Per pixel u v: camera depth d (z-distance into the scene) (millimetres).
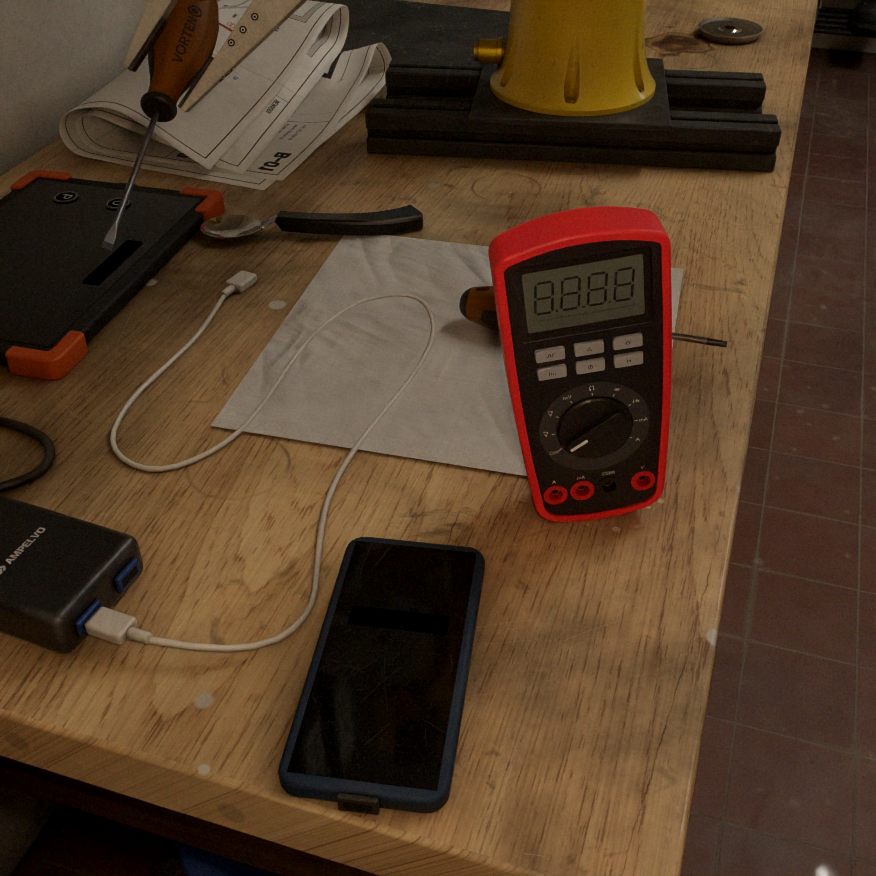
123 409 677
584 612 541
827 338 2143
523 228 501
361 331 753
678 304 779
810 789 1319
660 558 572
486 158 998
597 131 966
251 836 571
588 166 982
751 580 1606
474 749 476
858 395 1985
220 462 640
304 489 619
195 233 872
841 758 1354
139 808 594
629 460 570
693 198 926
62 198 896
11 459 643
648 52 1238
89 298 766
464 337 745
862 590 1588
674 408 681
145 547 581
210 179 964
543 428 552
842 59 3491
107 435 662
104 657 520
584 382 536
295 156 1001
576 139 980
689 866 1239
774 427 1908
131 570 544
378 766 456
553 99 957
